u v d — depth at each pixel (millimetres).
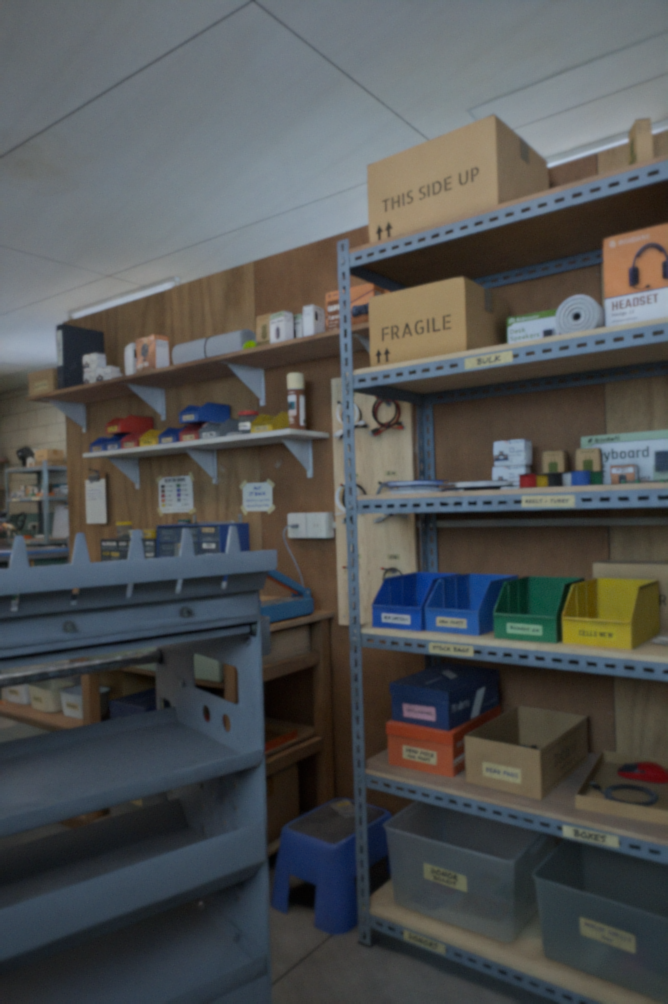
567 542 1983
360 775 1884
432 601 1831
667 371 1806
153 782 1110
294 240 4087
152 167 3171
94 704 2558
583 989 1542
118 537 3202
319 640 2442
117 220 3733
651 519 1841
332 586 2480
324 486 2493
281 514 2615
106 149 3003
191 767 1149
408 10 2217
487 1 2188
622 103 2775
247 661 1268
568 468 1916
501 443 1968
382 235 1888
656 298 1531
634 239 1555
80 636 1044
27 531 8410
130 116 2759
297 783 2452
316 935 1933
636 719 1881
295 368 2563
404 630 1823
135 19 2219
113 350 3199
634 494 1458
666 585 1697
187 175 3257
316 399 2508
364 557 2363
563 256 1948
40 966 1271
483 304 1842
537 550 2035
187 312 2901
